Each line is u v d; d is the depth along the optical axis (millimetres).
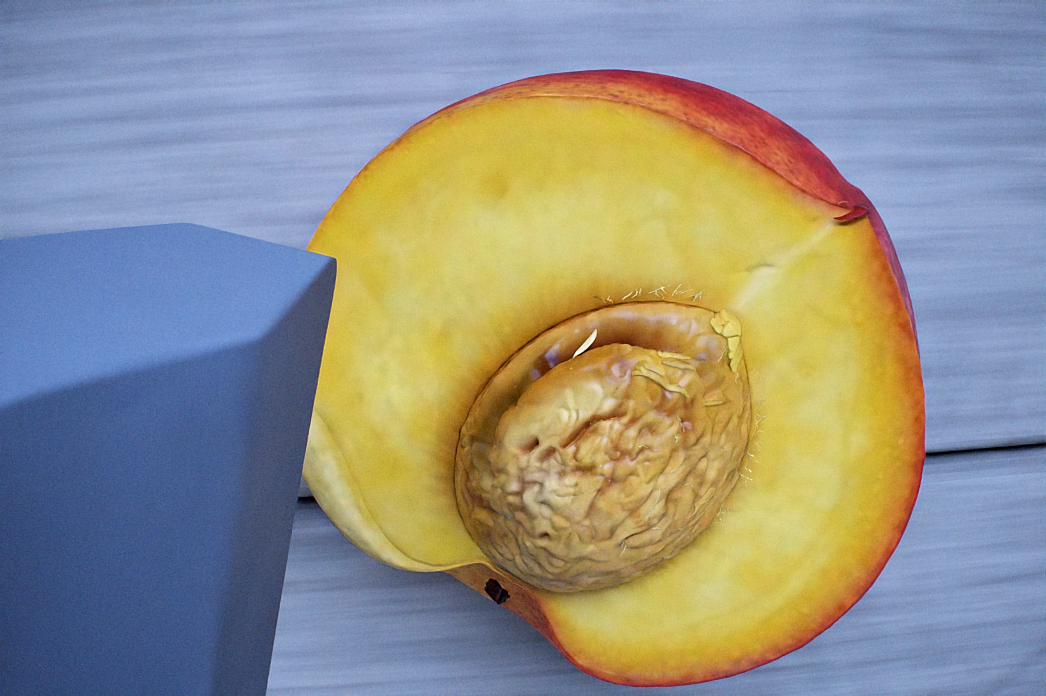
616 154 136
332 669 188
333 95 163
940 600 195
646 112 134
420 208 140
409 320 145
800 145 141
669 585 152
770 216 136
